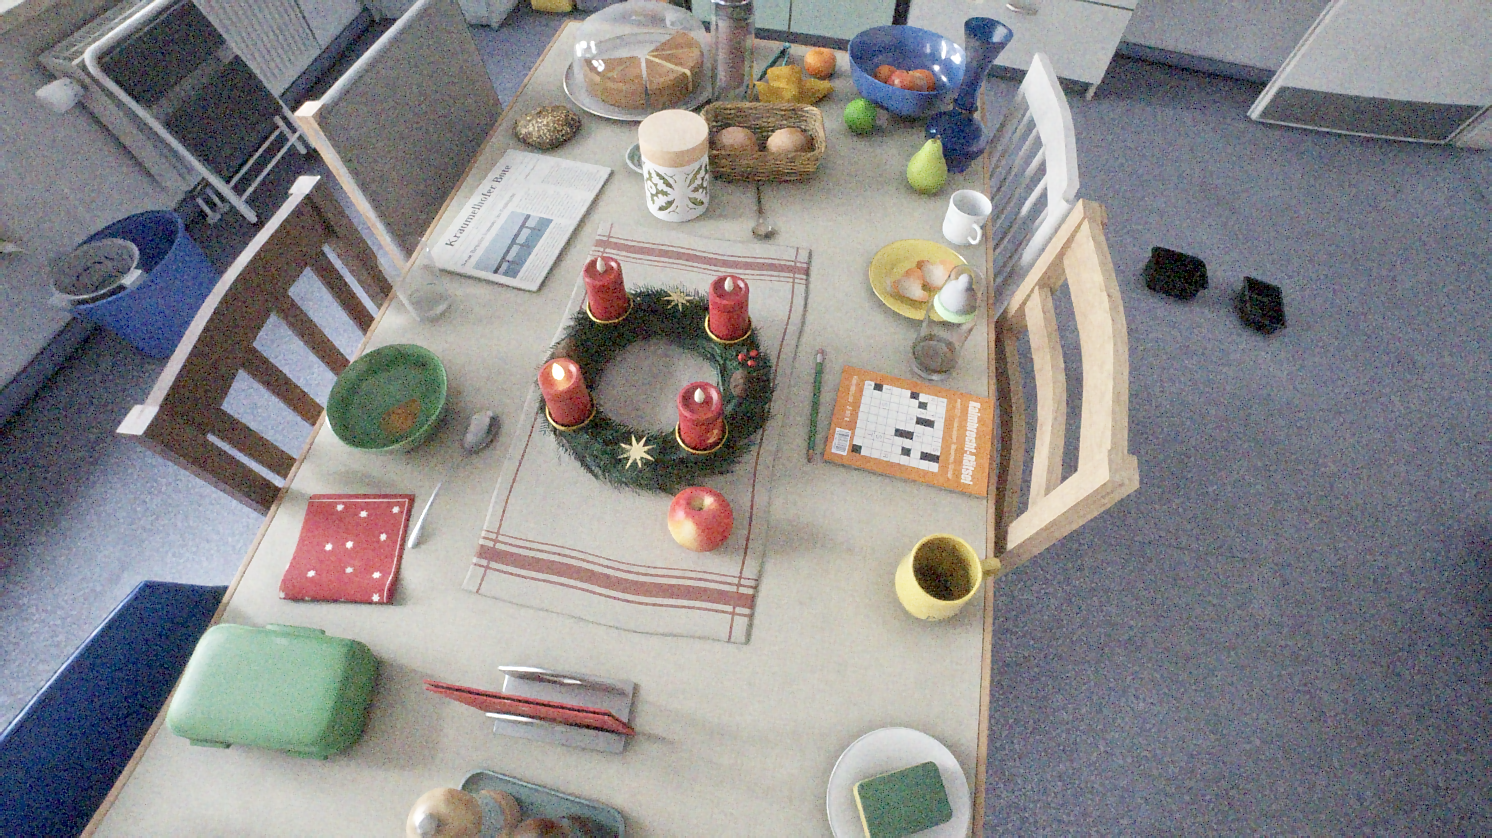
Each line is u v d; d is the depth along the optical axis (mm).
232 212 2069
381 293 995
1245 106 2622
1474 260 2198
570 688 702
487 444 849
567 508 809
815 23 2494
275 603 731
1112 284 753
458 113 1206
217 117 1835
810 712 704
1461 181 2431
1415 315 2048
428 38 1087
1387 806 1309
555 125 1126
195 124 1779
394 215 1099
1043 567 1565
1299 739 1371
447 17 1123
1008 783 1320
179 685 628
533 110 1201
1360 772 1340
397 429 848
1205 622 1503
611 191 1092
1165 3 2546
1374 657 1468
